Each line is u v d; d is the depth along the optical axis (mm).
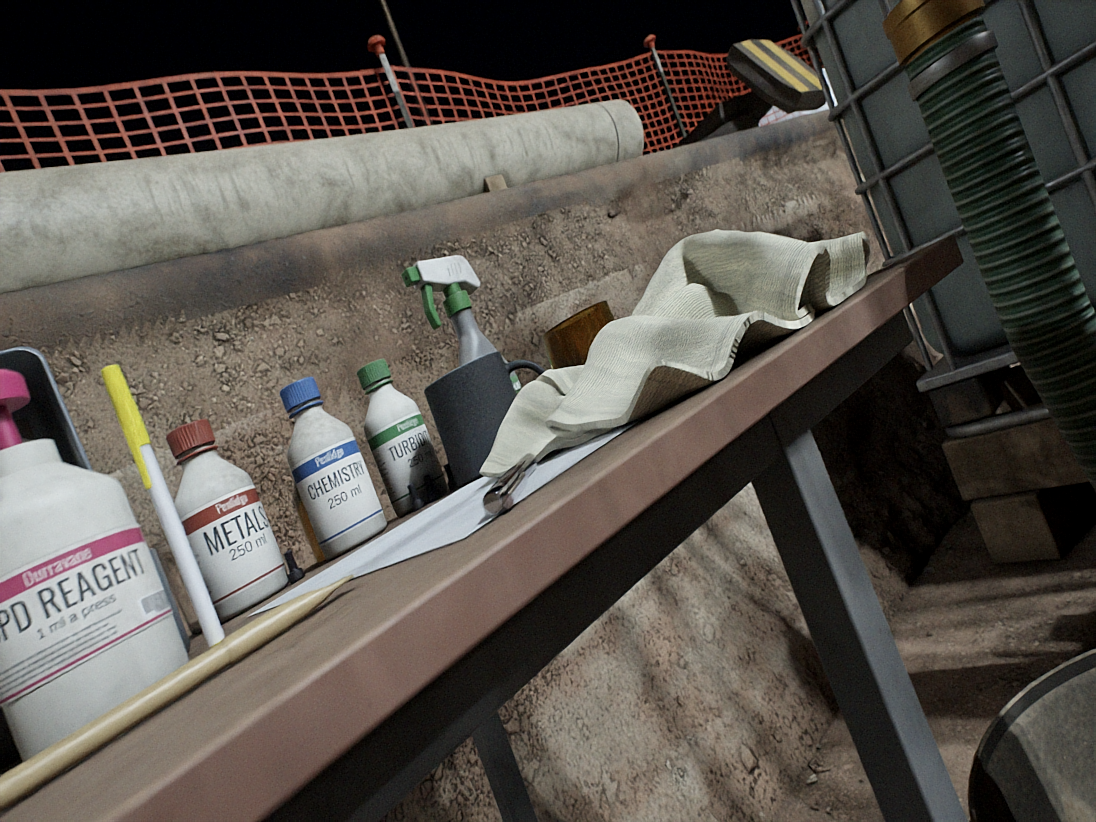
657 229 2228
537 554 200
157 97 2757
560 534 207
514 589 193
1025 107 1407
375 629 168
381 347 1485
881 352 437
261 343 1355
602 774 1222
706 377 301
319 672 157
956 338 1619
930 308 1617
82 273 1495
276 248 1409
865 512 1901
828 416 2120
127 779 153
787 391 299
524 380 1663
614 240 2044
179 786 138
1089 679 736
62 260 1461
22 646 279
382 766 197
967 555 1767
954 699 1303
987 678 1314
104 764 190
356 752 193
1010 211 577
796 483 349
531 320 1749
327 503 581
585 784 1206
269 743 148
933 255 425
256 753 147
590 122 2555
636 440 256
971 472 1660
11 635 279
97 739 216
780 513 362
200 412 1248
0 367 581
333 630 199
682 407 284
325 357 1405
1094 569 1472
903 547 1839
